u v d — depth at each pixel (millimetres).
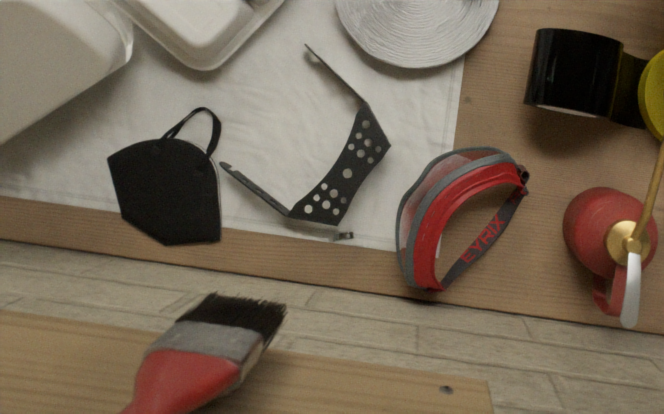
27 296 529
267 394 368
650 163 691
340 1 686
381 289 675
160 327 501
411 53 679
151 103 698
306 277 676
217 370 305
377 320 593
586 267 677
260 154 691
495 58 705
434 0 686
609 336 645
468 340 573
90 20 596
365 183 687
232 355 318
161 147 681
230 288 629
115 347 403
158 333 436
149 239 681
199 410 338
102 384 352
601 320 671
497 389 472
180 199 673
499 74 703
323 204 684
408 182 687
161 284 611
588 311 672
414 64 678
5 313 434
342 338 533
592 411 456
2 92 583
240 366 316
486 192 687
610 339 635
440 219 614
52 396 331
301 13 710
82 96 699
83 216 684
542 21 710
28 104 606
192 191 674
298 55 704
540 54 638
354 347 516
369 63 703
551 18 710
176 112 696
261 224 682
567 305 673
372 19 683
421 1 686
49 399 328
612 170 690
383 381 409
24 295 530
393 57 678
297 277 676
